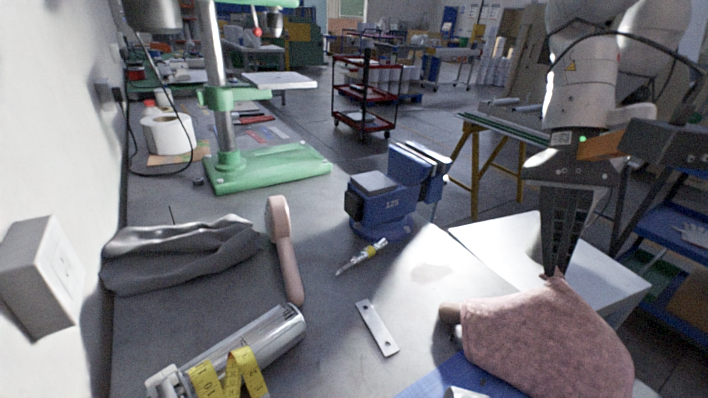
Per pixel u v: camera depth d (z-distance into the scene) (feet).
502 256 2.488
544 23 11.611
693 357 4.600
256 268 1.822
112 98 3.029
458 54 20.538
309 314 1.570
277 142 4.021
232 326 1.479
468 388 1.293
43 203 1.233
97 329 1.438
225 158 2.924
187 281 1.700
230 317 1.522
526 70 12.581
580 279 2.314
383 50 21.483
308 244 2.044
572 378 1.159
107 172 2.511
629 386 1.183
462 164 10.442
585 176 1.223
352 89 12.020
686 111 0.823
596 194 2.059
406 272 1.879
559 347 1.186
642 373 4.329
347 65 28.766
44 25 1.840
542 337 1.218
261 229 2.148
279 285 1.722
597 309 2.071
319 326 1.513
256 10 39.799
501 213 7.856
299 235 2.120
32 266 0.830
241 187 2.852
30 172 1.191
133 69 5.806
